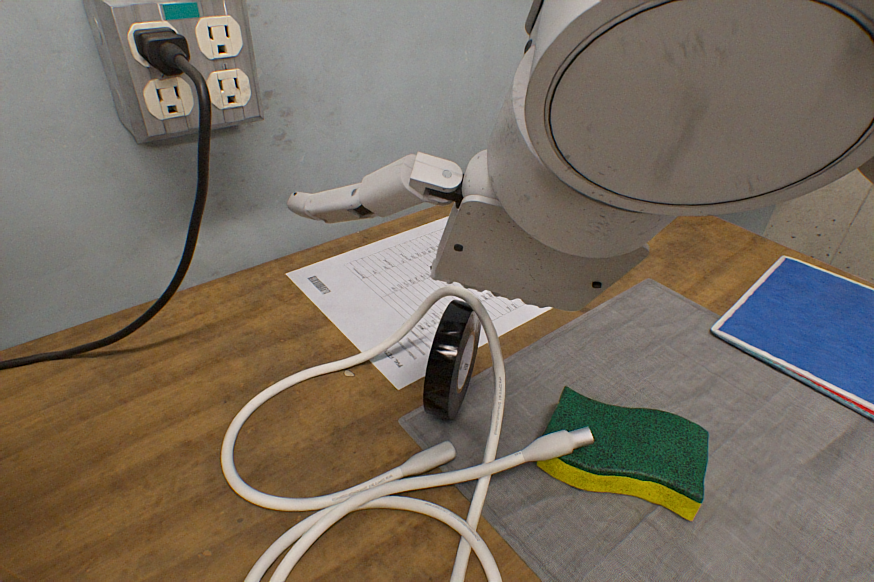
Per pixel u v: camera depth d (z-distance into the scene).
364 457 0.399
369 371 0.470
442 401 0.384
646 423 0.399
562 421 0.398
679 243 0.666
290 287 0.564
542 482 0.386
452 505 0.370
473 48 0.651
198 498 0.368
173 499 0.366
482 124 0.721
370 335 0.508
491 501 0.373
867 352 0.503
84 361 0.467
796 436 0.428
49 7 0.395
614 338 0.516
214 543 0.343
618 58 0.109
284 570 0.324
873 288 0.589
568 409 0.407
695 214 0.150
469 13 0.624
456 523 0.344
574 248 0.185
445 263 0.266
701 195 0.142
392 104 0.618
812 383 0.469
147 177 0.492
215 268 0.578
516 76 0.171
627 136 0.128
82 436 0.405
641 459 0.373
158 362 0.470
